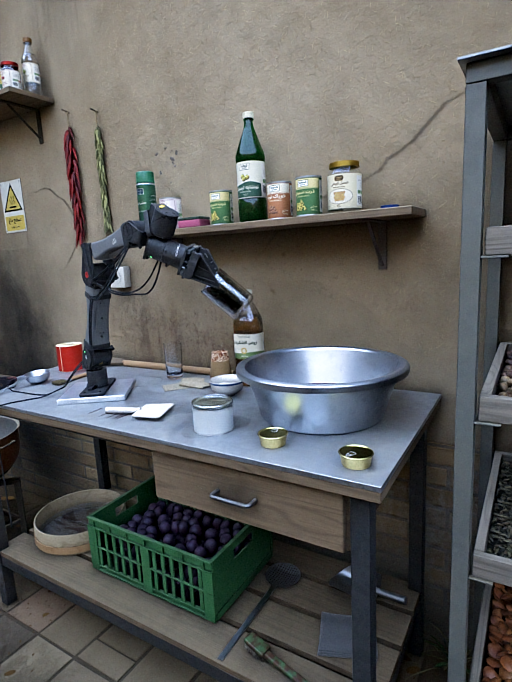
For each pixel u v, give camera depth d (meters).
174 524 1.600
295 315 1.535
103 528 1.519
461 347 0.778
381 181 1.313
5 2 1.986
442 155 1.220
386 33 1.236
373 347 1.416
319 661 1.193
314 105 1.373
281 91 1.418
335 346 1.384
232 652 1.224
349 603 1.372
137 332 1.938
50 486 2.505
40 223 2.138
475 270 0.746
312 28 1.335
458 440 0.809
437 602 1.460
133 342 1.962
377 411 1.089
